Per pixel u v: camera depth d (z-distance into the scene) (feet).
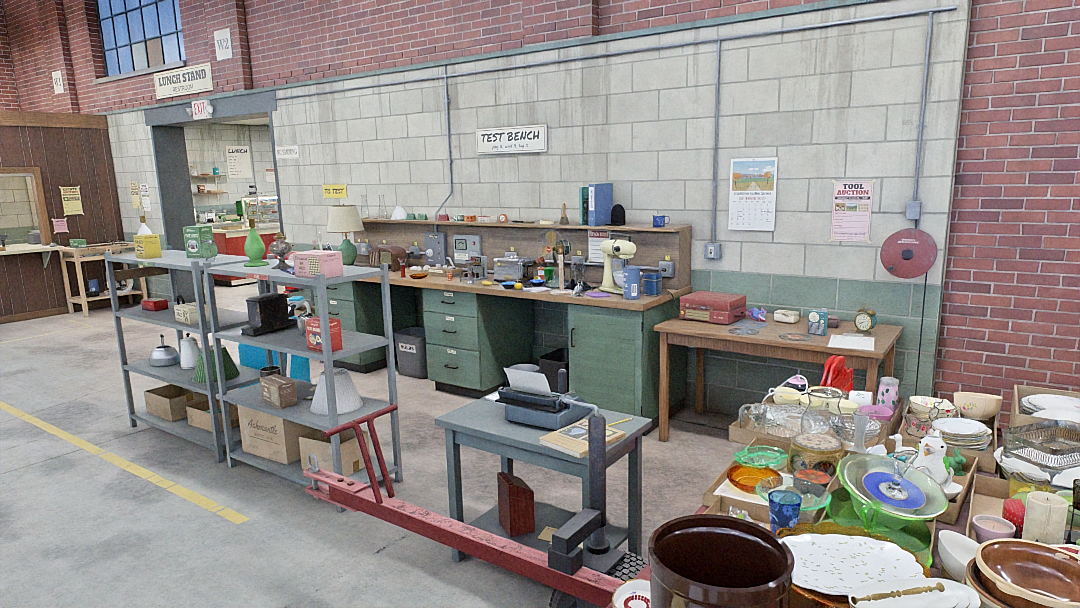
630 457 9.392
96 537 10.970
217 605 9.143
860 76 12.879
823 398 8.211
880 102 12.767
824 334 12.545
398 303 20.343
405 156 20.121
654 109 15.369
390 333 12.091
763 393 15.095
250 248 12.635
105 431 15.611
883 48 12.580
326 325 10.937
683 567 4.344
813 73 13.339
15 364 21.598
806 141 13.638
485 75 17.908
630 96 15.650
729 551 4.309
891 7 12.392
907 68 12.418
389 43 20.116
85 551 10.562
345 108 21.236
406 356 19.050
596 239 16.023
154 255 14.490
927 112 12.362
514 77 17.405
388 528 11.017
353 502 8.628
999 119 12.033
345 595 9.289
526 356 18.238
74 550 10.599
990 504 6.070
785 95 13.712
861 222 13.304
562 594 7.430
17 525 11.420
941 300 12.785
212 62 24.921
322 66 21.985
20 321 28.316
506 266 16.507
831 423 7.887
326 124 21.888
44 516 11.704
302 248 23.788
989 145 12.185
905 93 12.508
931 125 12.362
